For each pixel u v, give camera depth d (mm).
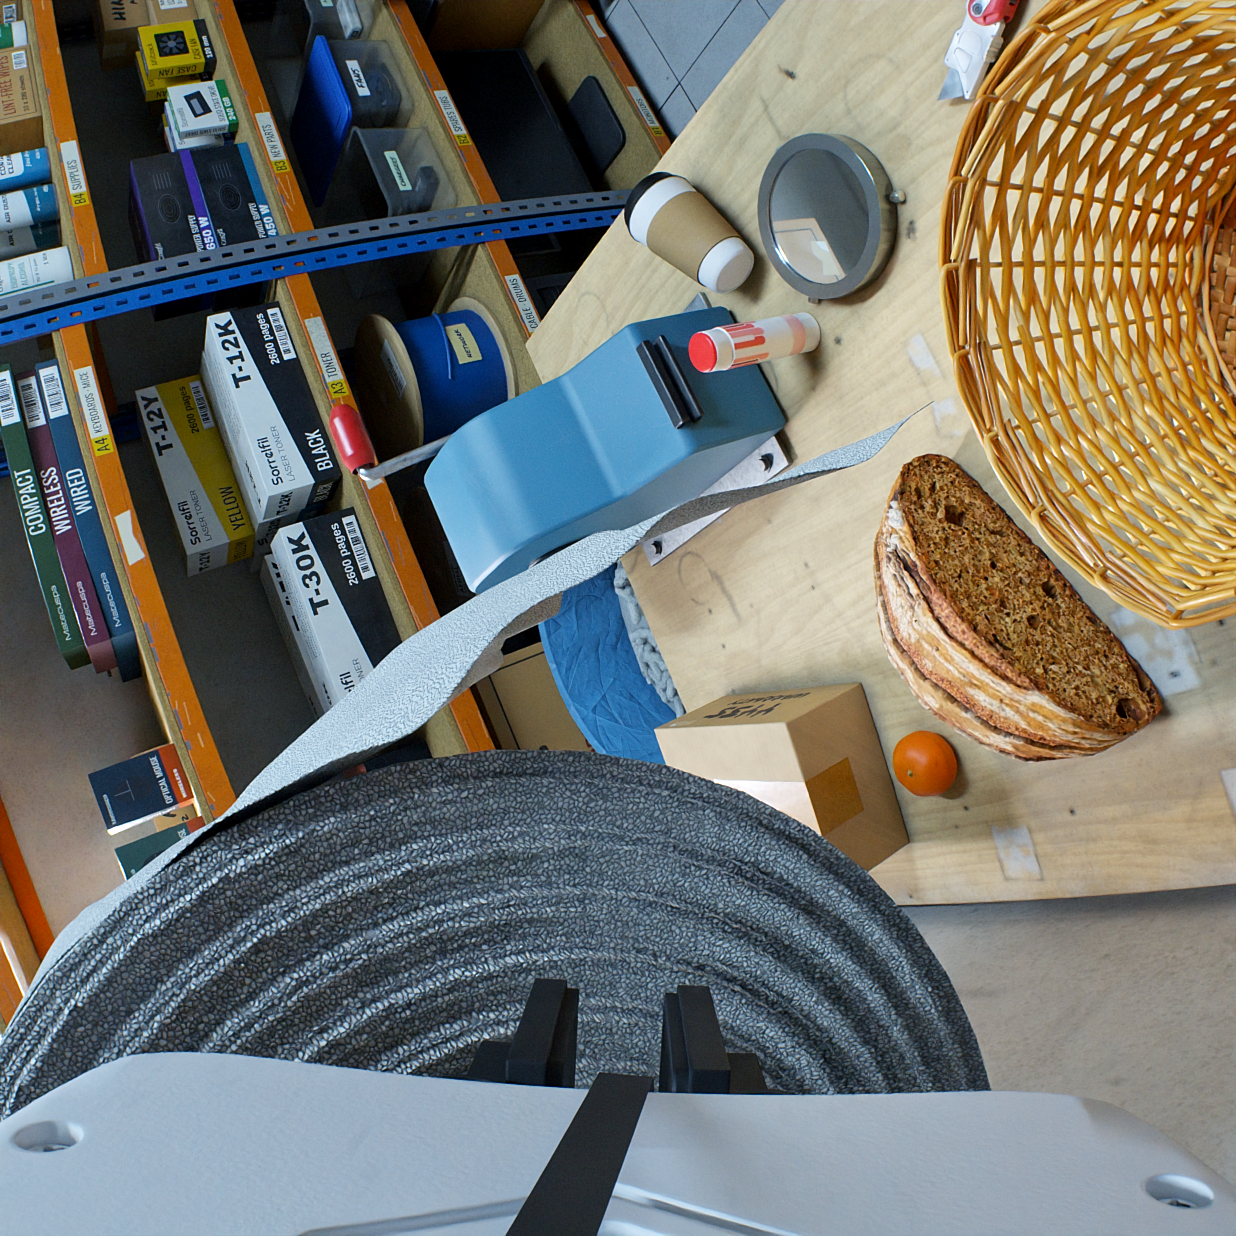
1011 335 547
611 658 1444
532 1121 67
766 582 833
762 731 752
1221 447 411
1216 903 526
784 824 210
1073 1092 419
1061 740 515
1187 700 512
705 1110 70
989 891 704
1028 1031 507
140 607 1232
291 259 1468
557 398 751
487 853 177
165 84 1587
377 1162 58
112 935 146
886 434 218
